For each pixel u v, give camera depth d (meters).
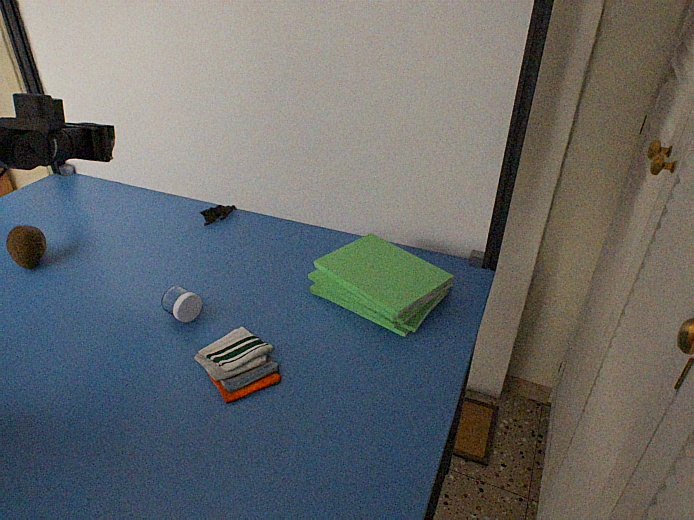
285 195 1.267
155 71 1.229
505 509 1.428
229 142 1.251
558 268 1.496
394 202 1.159
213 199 1.367
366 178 1.155
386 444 0.737
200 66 1.173
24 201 1.365
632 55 1.163
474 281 1.083
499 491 1.474
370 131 1.093
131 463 0.705
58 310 0.982
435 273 1.010
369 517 0.645
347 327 0.952
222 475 0.692
